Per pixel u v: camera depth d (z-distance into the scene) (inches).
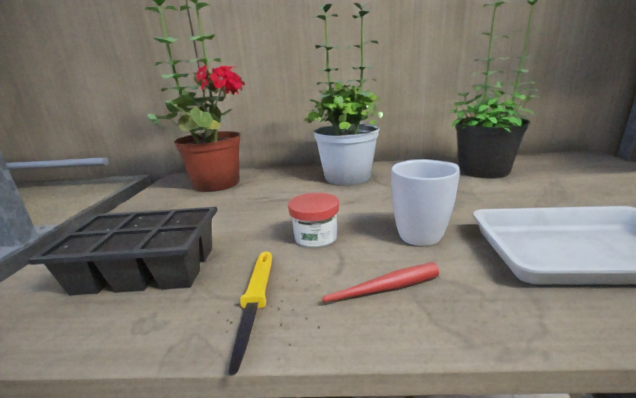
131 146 33.62
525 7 27.81
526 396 31.58
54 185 33.71
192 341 11.94
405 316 12.45
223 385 10.71
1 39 30.06
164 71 30.70
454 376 10.23
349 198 23.99
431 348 10.99
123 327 12.85
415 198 15.63
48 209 27.25
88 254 13.69
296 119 32.05
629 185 22.99
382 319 12.38
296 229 17.71
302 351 11.21
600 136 31.78
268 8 28.43
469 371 10.15
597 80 29.85
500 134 24.03
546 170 27.04
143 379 10.72
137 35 29.58
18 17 29.31
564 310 12.23
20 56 30.58
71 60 30.57
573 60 29.27
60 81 31.34
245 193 26.39
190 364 10.99
